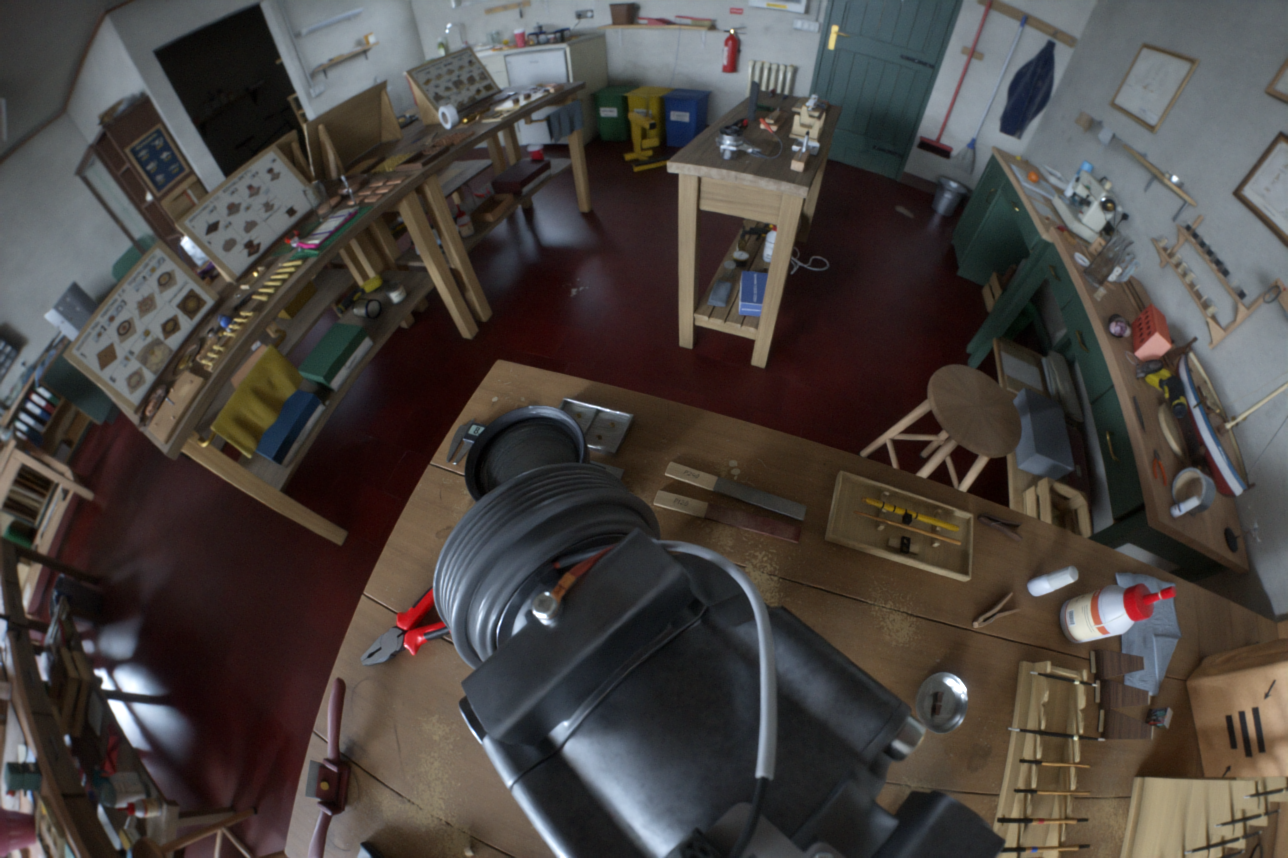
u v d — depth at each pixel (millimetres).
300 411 993
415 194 1032
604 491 288
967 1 1298
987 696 405
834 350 1772
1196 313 823
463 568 243
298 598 1131
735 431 522
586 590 174
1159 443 697
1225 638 442
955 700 400
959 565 465
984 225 1838
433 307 1763
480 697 149
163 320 537
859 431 1596
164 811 438
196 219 533
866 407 1650
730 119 1189
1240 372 657
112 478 1151
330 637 1098
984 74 1716
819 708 176
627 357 1666
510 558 245
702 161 984
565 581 172
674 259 1975
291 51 1050
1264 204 449
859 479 493
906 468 1543
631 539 186
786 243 1152
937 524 470
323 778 287
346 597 1164
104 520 1031
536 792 158
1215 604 470
